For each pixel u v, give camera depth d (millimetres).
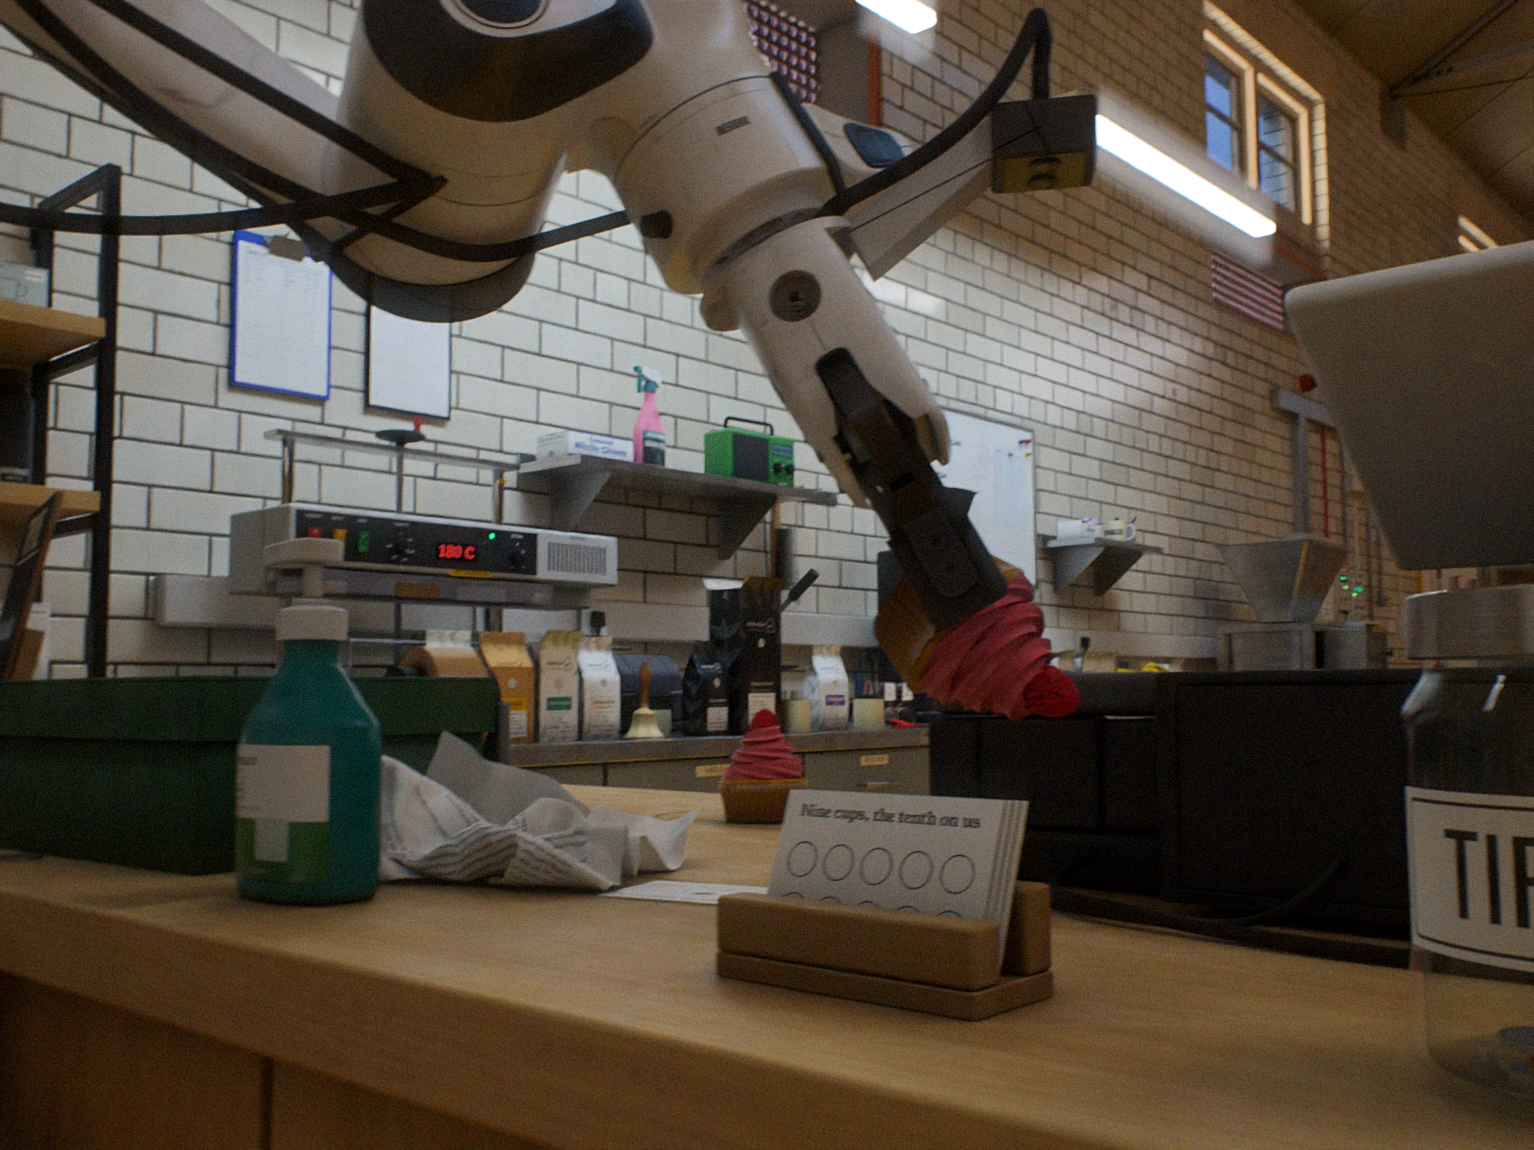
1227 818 559
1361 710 527
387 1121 506
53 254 2638
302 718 623
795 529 4265
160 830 744
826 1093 341
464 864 673
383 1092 464
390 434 2939
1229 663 6123
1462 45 8663
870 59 4760
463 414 3362
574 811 720
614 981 451
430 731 835
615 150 581
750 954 449
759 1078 355
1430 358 593
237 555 2620
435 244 578
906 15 3514
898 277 4749
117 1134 641
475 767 770
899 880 441
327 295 3090
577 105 544
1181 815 571
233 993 531
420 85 518
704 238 573
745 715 3080
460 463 3090
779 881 472
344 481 3109
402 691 821
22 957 661
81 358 2473
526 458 3481
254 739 637
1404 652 8483
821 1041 372
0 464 2409
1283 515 7180
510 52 518
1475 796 304
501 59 517
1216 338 6684
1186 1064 347
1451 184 9814
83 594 2674
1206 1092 323
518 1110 417
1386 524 675
